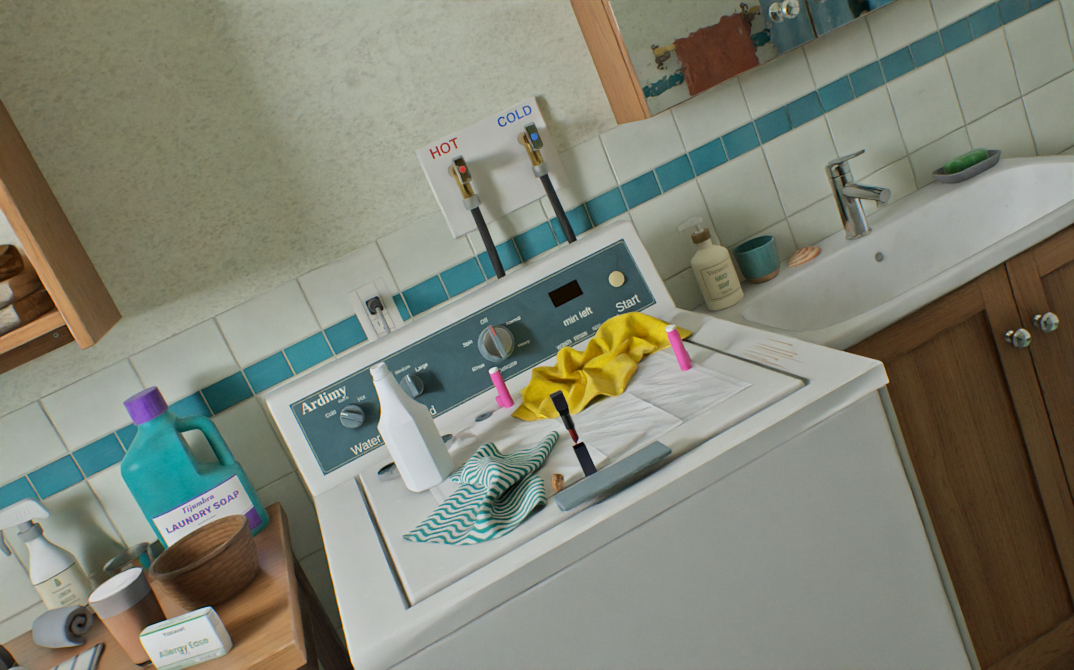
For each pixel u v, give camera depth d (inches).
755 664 43.91
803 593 44.10
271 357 64.62
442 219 66.59
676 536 41.70
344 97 63.67
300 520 66.86
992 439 61.76
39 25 57.91
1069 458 63.46
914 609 46.11
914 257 72.52
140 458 58.30
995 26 77.29
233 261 63.18
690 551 42.02
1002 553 63.42
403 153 65.34
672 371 52.19
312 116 63.26
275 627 47.60
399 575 45.51
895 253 72.13
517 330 61.93
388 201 65.53
